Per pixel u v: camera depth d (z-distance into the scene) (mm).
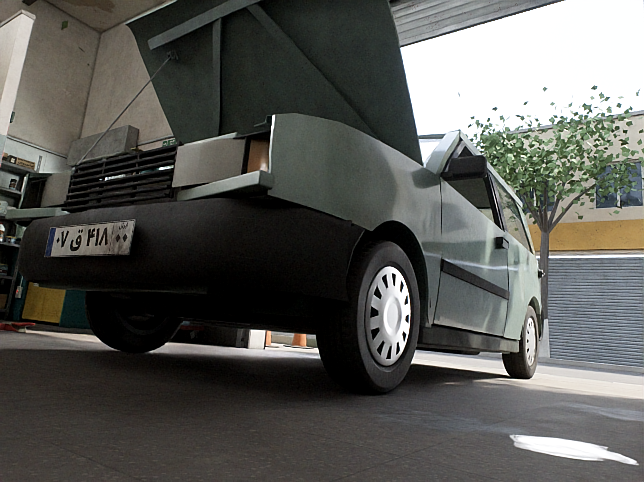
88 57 6860
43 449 642
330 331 1522
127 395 1138
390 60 1962
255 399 1266
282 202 1321
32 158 6181
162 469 606
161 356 2397
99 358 1986
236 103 2497
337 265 1400
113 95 6427
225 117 2576
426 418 1220
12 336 2829
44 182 2070
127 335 2389
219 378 1674
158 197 1500
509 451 914
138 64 6224
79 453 640
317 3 2014
